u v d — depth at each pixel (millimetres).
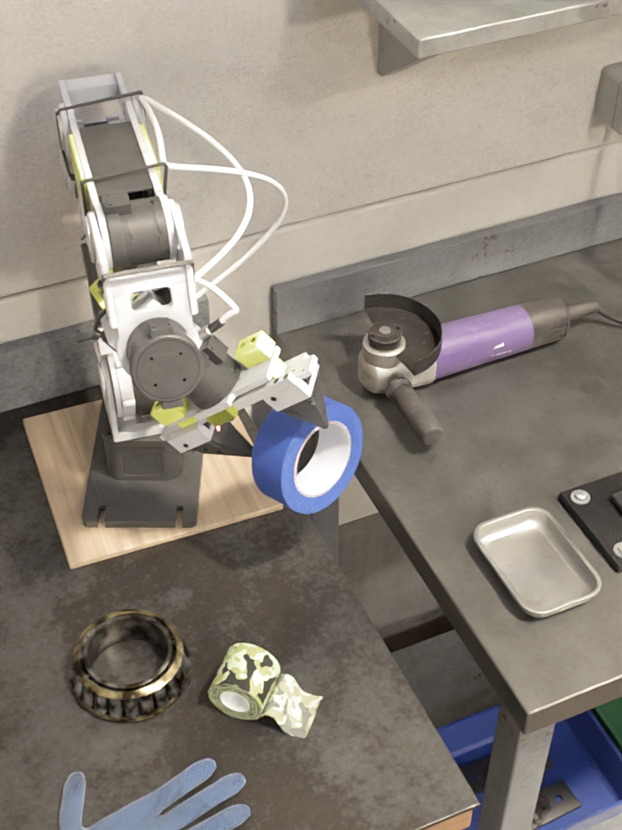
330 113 1517
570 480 1492
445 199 1681
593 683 1287
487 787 1507
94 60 1349
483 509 1459
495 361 1645
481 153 1655
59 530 1423
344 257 1673
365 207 1637
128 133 1218
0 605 1358
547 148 1698
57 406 1582
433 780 1208
